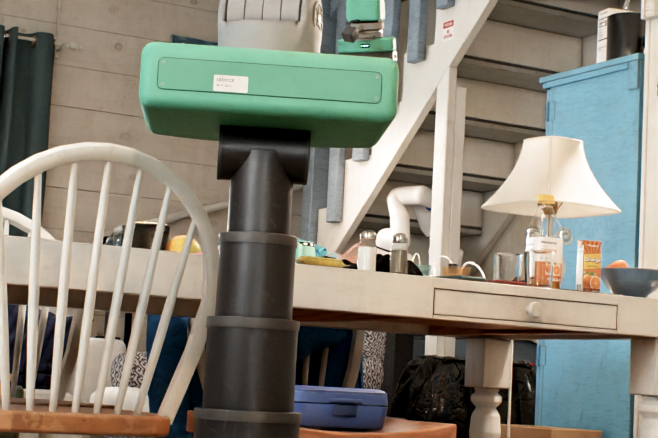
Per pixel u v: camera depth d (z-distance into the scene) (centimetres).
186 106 214.9
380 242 642.3
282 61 216.0
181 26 744.9
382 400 274.9
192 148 743.0
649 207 419.1
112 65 725.4
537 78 633.1
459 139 595.2
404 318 306.7
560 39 636.7
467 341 396.6
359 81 216.4
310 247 351.1
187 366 260.5
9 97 683.7
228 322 220.2
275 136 225.9
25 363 604.6
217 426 217.9
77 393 249.3
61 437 594.6
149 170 250.2
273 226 223.9
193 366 261.0
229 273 222.8
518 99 652.7
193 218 256.4
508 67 622.1
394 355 628.3
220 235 225.7
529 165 361.9
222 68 215.1
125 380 253.4
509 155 677.1
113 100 724.3
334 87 216.0
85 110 717.0
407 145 623.9
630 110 431.4
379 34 293.3
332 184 663.6
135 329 253.2
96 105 719.8
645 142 423.1
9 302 336.1
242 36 227.4
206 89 214.6
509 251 681.3
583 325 319.2
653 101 422.3
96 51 721.9
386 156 631.9
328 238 669.8
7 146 682.4
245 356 219.0
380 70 217.0
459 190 593.4
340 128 223.7
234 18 231.0
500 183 673.4
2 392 244.9
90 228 713.7
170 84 214.2
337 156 662.1
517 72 624.3
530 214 380.7
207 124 226.5
